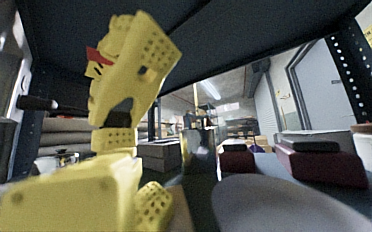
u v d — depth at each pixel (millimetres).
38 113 260
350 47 214
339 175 109
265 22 225
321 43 937
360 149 135
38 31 196
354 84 209
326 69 941
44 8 162
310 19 218
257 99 4004
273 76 2116
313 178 124
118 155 82
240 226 77
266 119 3115
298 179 134
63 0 156
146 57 83
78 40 230
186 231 71
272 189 105
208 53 325
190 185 158
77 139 365
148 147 243
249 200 105
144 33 69
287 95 1641
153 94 122
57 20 183
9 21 135
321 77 1018
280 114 2102
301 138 171
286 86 1650
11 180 195
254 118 4632
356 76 208
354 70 210
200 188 147
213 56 340
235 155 186
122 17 82
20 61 129
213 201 86
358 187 100
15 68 125
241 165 178
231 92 4768
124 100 644
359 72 206
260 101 3562
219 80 3509
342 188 105
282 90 1823
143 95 113
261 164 214
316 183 122
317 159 123
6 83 118
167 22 216
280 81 1836
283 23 228
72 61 292
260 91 3284
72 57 278
